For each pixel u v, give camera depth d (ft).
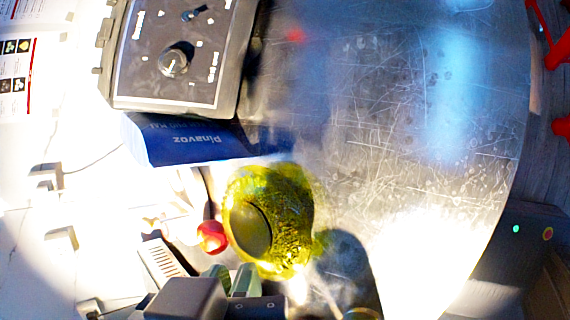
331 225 0.824
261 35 0.970
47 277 1.123
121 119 1.139
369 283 0.727
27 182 0.981
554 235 0.944
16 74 0.718
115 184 1.685
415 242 0.618
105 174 1.588
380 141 0.682
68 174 1.301
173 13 0.726
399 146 0.643
